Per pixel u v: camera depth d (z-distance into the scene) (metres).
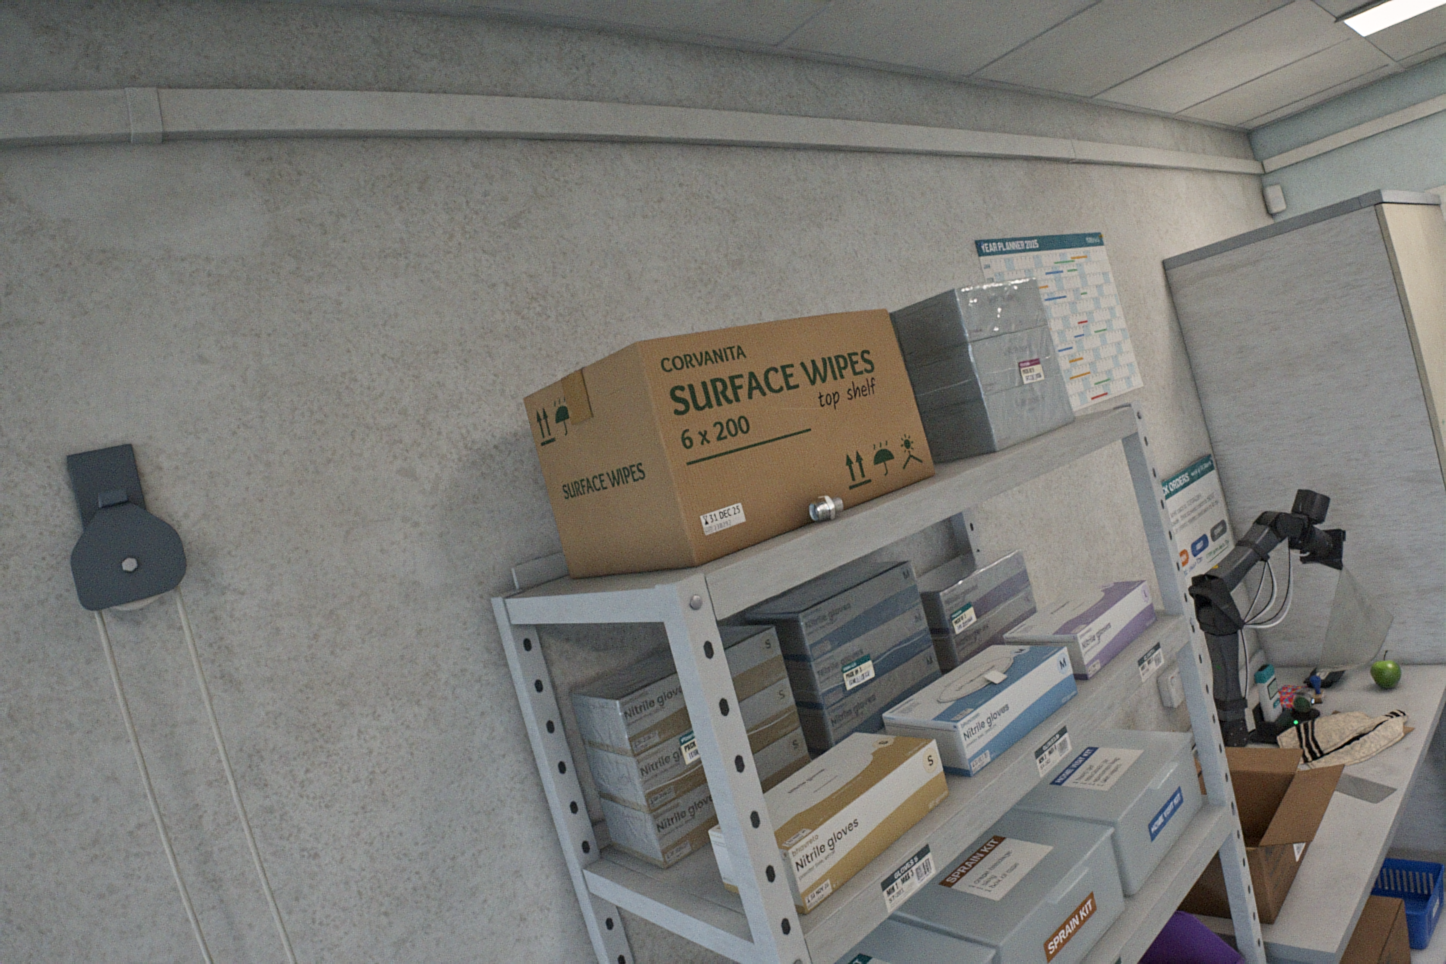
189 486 0.828
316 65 0.985
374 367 0.976
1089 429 1.197
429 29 1.092
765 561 0.775
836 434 0.949
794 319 0.941
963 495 0.983
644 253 1.258
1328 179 3.103
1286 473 2.323
